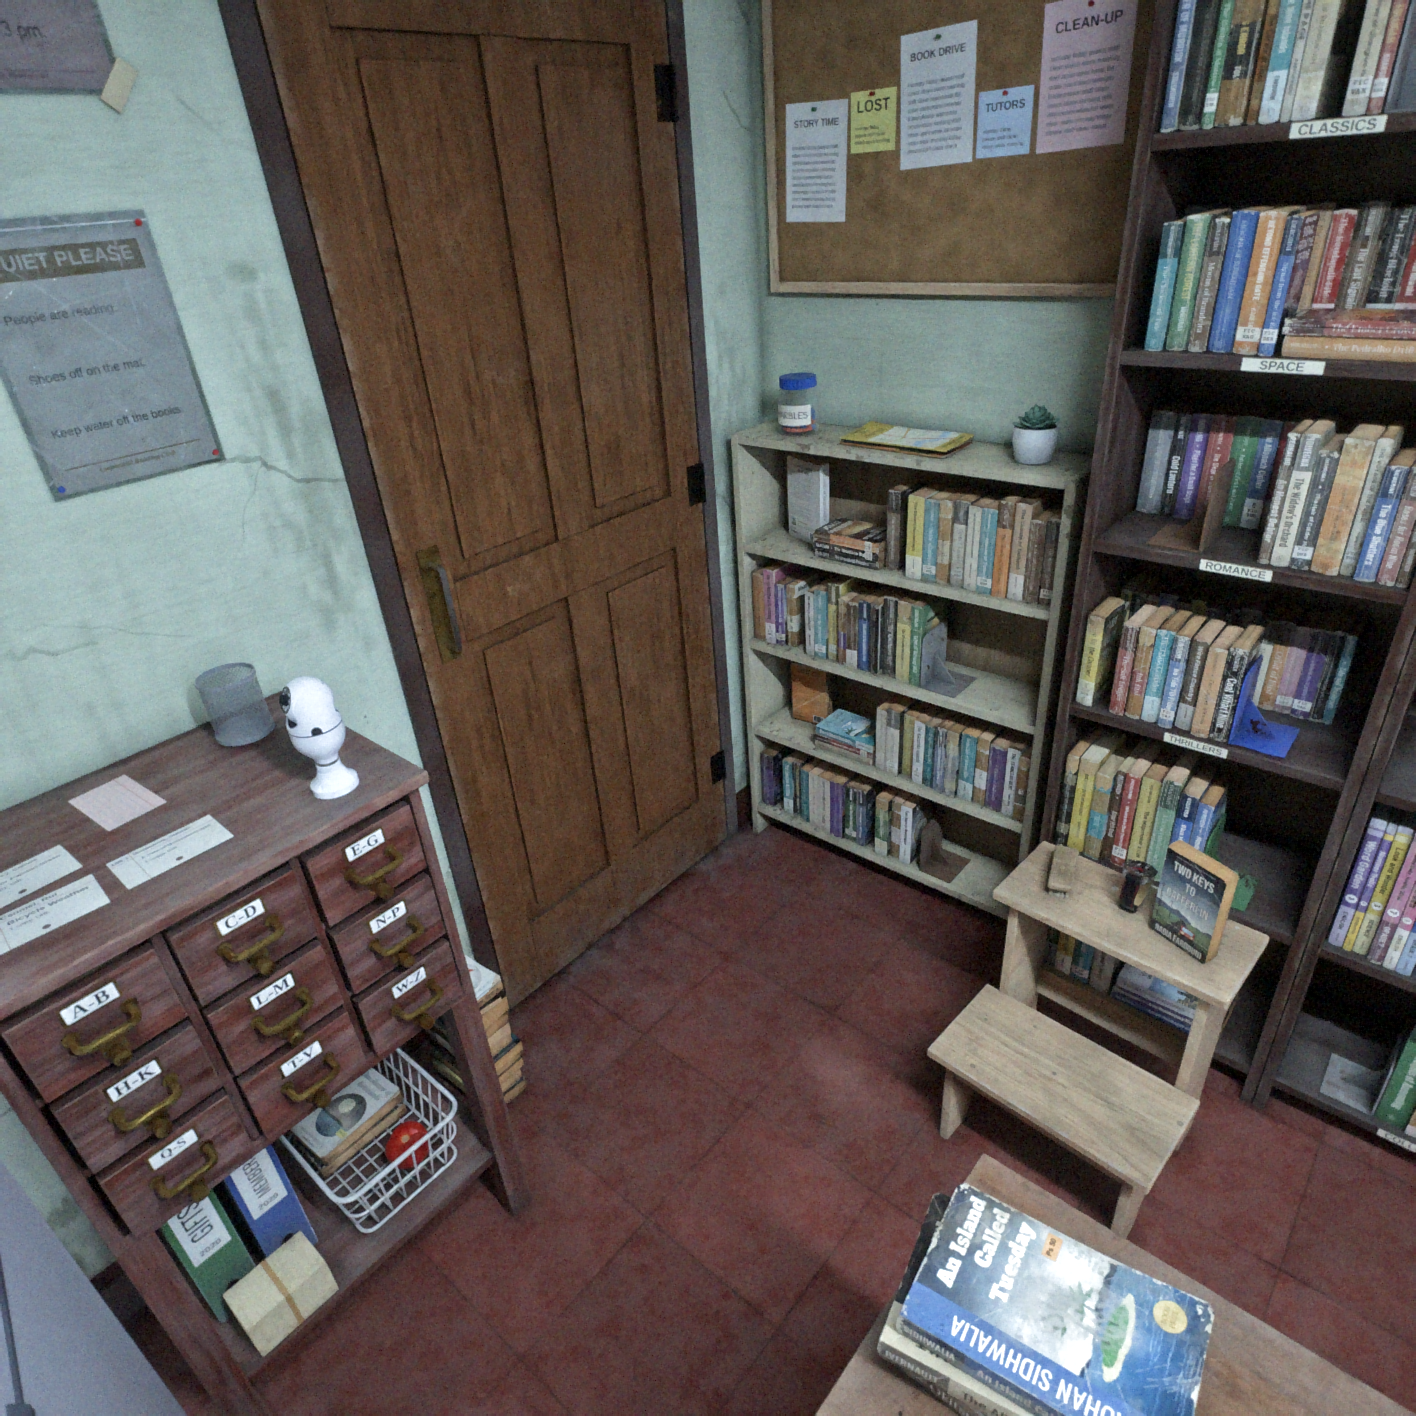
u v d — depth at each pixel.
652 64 1.700
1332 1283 1.519
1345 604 1.592
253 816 1.189
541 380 1.710
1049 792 1.812
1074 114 1.541
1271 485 1.491
